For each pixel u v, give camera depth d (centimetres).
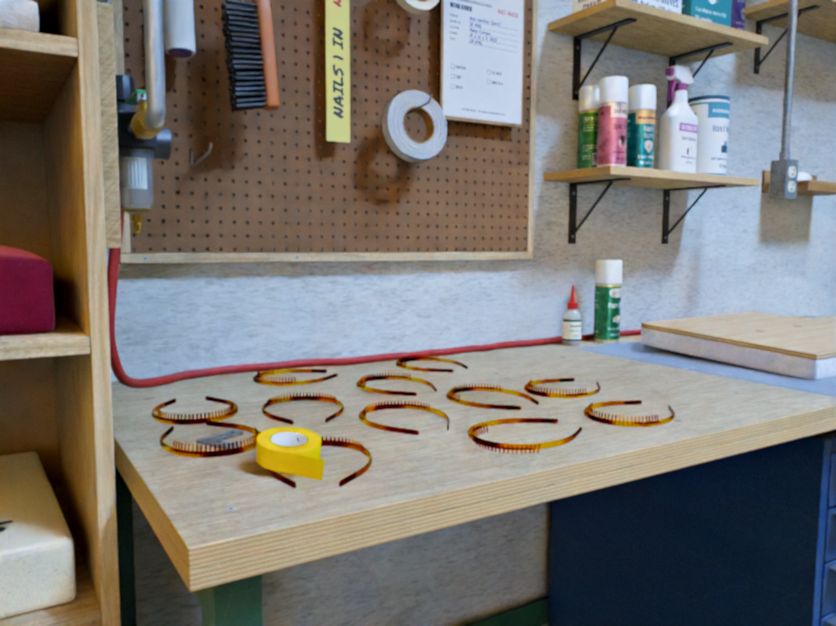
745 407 106.8
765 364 135.6
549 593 180.6
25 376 116.1
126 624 126.5
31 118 108.6
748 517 131.7
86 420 81.7
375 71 144.3
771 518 127.8
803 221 235.3
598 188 183.9
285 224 139.4
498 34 156.2
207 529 60.5
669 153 174.9
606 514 162.4
